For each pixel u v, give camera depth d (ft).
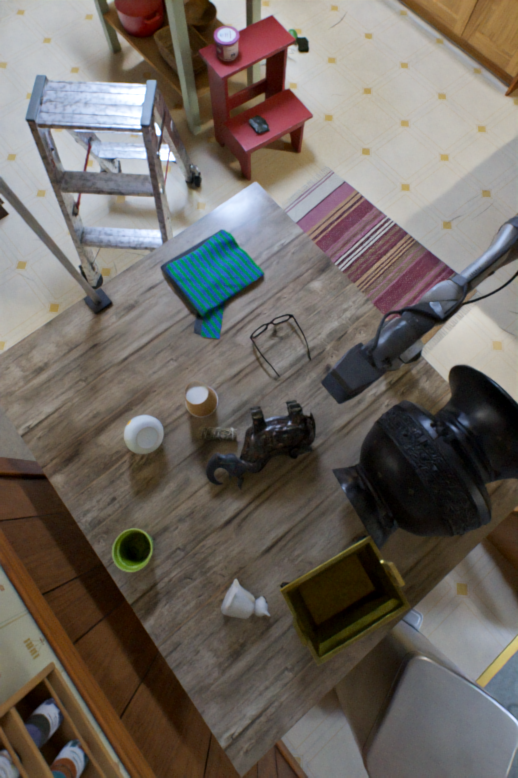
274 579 3.436
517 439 2.774
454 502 2.717
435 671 3.711
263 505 3.592
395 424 3.018
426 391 3.868
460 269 7.020
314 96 8.013
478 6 7.439
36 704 2.304
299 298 4.118
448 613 5.622
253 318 4.059
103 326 4.033
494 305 6.844
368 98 8.003
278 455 3.707
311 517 3.567
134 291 4.134
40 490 4.320
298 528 3.543
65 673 2.767
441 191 7.438
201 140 7.727
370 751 3.558
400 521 2.951
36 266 7.014
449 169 7.566
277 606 3.383
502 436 2.828
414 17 8.584
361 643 3.314
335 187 7.433
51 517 4.118
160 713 3.402
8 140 7.717
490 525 3.554
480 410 2.929
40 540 3.645
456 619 5.603
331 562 2.931
